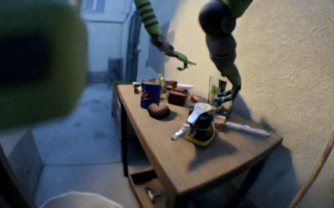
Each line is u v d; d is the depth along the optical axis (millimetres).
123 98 674
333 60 194
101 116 2287
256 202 445
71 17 58
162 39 665
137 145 1639
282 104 403
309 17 241
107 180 1046
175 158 285
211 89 610
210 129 396
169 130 406
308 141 290
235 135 397
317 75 262
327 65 220
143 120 454
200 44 852
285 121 388
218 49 251
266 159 407
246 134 404
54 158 1115
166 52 718
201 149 323
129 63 3489
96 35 4291
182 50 1057
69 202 534
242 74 581
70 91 71
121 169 1213
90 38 4238
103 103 2913
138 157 1426
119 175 1133
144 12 586
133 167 1266
